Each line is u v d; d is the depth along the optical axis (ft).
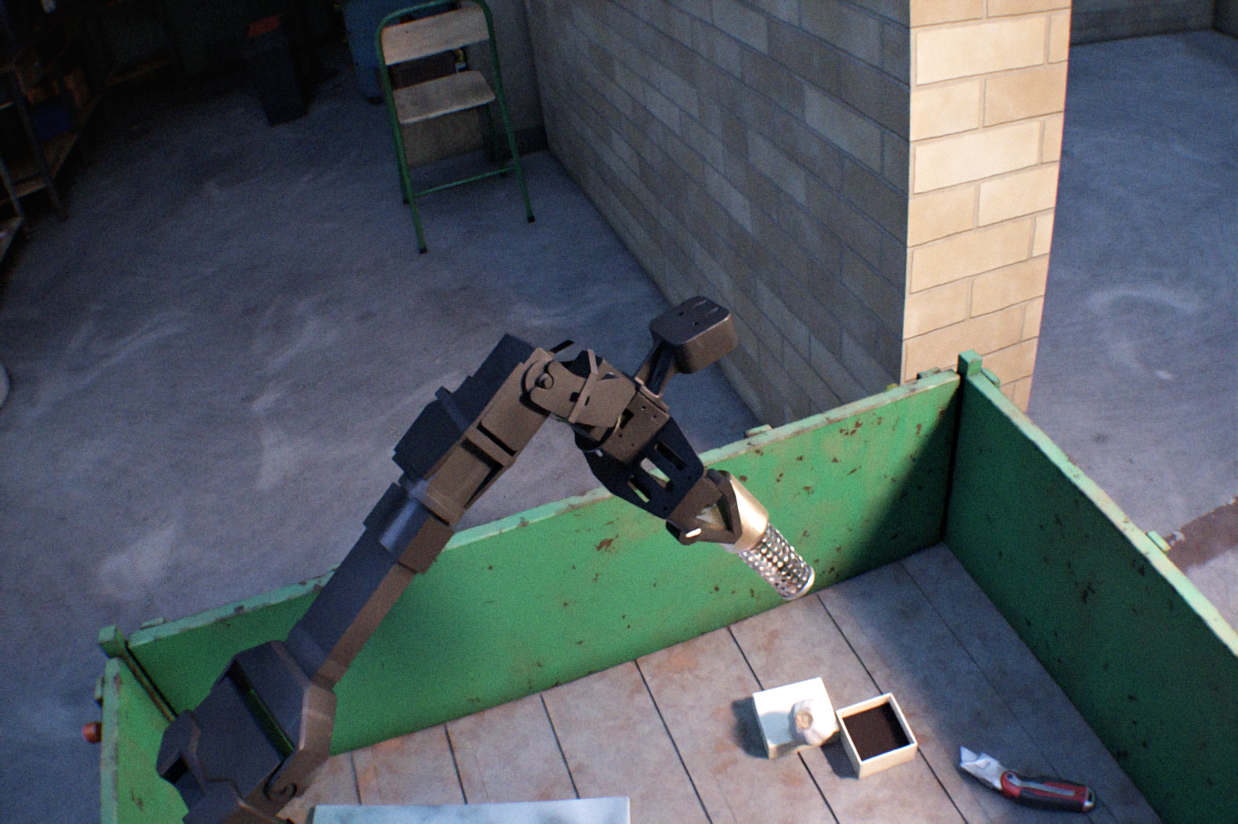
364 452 7.914
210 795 1.724
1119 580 2.818
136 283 11.168
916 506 3.788
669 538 3.386
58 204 13.350
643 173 8.633
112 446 8.434
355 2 13.936
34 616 6.713
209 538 7.268
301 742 1.752
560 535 3.200
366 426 8.193
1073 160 10.835
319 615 1.899
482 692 3.523
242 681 1.978
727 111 6.265
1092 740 3.126
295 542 7.138
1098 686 3.064
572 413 1.972
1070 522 3.022
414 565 1.893
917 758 3.208
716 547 3.498
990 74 4.183
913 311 4.855
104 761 2.469
